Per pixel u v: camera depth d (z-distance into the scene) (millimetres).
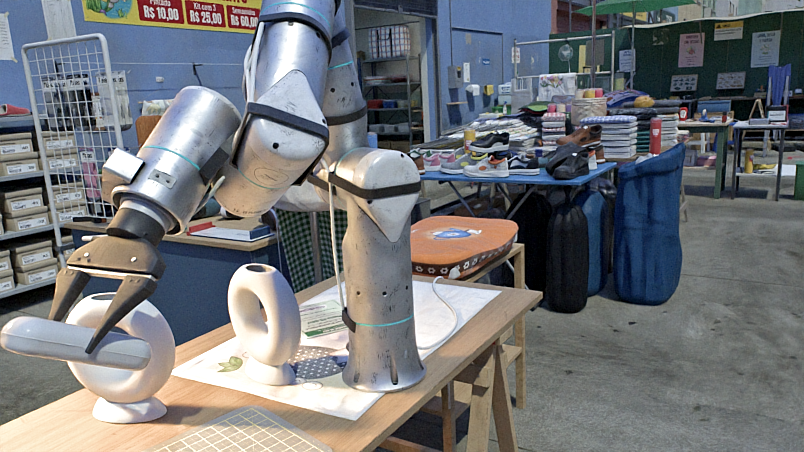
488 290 1605
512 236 2095
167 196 762
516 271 2292
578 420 2308
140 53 4987
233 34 5784
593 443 2158
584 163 3288
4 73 4152
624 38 12224
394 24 10271
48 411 1098
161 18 5123
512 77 11504
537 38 12442
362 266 1063
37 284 3965
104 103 2432
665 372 2644
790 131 11103
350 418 1013
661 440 2155
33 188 3946
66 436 1011
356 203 1037
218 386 1155
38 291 4320
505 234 2089
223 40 5690
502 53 11007
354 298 1088
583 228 3279
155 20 5077
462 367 1203
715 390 2474
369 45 10233
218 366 1239
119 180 756
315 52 821
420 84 10222
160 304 2627
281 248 2398
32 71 4301
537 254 3582
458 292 1603
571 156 3259
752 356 2751
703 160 6385
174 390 1150
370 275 1063
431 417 2384
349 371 1133
